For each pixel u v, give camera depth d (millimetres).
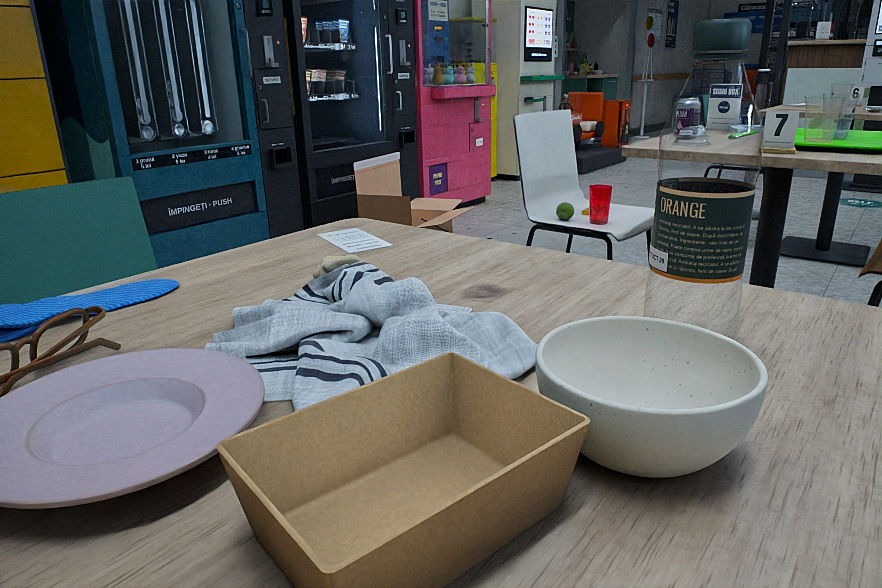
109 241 937
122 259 951
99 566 264
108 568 263
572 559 263
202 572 260
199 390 376
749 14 10207
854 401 379
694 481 310
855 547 264
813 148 1513
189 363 406
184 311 555
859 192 4692
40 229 870
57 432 351
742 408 280
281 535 226
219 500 305
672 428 276
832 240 3415
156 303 577
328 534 277
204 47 2881
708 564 258
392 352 435
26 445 321
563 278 619
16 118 2300
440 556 236
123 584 254
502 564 261
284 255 722
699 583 248
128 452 333
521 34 5057
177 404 382
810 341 464
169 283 618
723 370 350
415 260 690
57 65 2530
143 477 286
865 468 316
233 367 396
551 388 311
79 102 2494
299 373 405
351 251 728
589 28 8407
